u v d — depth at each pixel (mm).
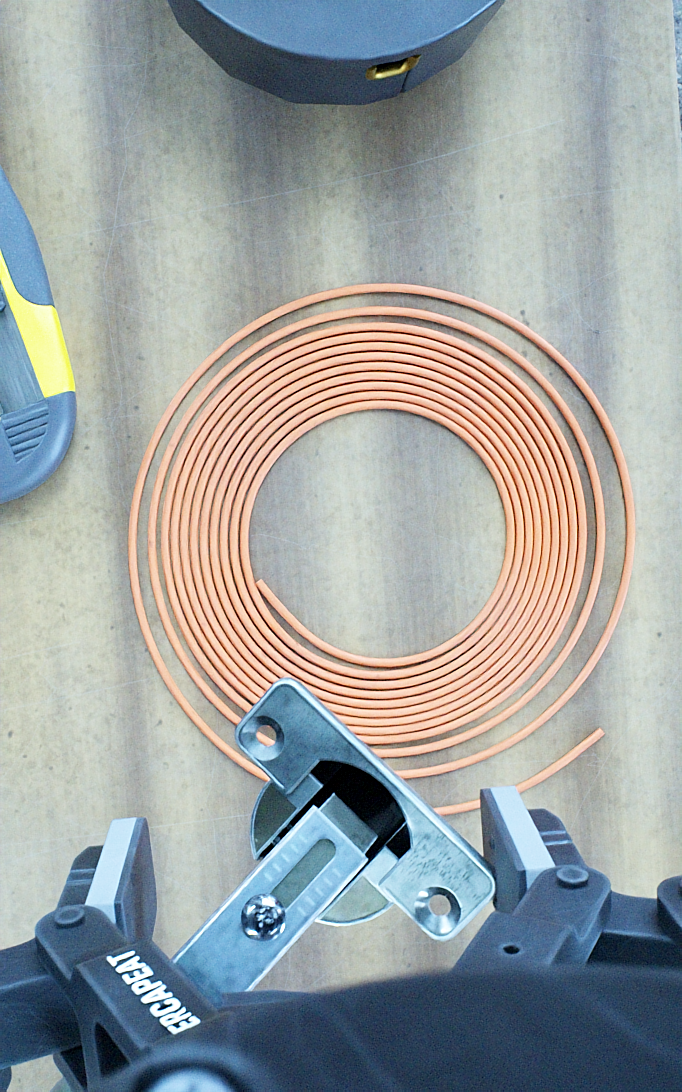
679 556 343
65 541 343
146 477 342
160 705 346
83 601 344
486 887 220
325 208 338
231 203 338
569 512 341
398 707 345
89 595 344
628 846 347
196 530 341
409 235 339
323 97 321
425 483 342
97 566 344
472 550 343
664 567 343
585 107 337
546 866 195
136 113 337
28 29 336
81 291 340
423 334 338
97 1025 166
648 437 341
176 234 339
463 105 337
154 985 161
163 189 338
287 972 349
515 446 342
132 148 338
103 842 348
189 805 347
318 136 337
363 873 229
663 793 346
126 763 346
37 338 322
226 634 344
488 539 343
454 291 339
